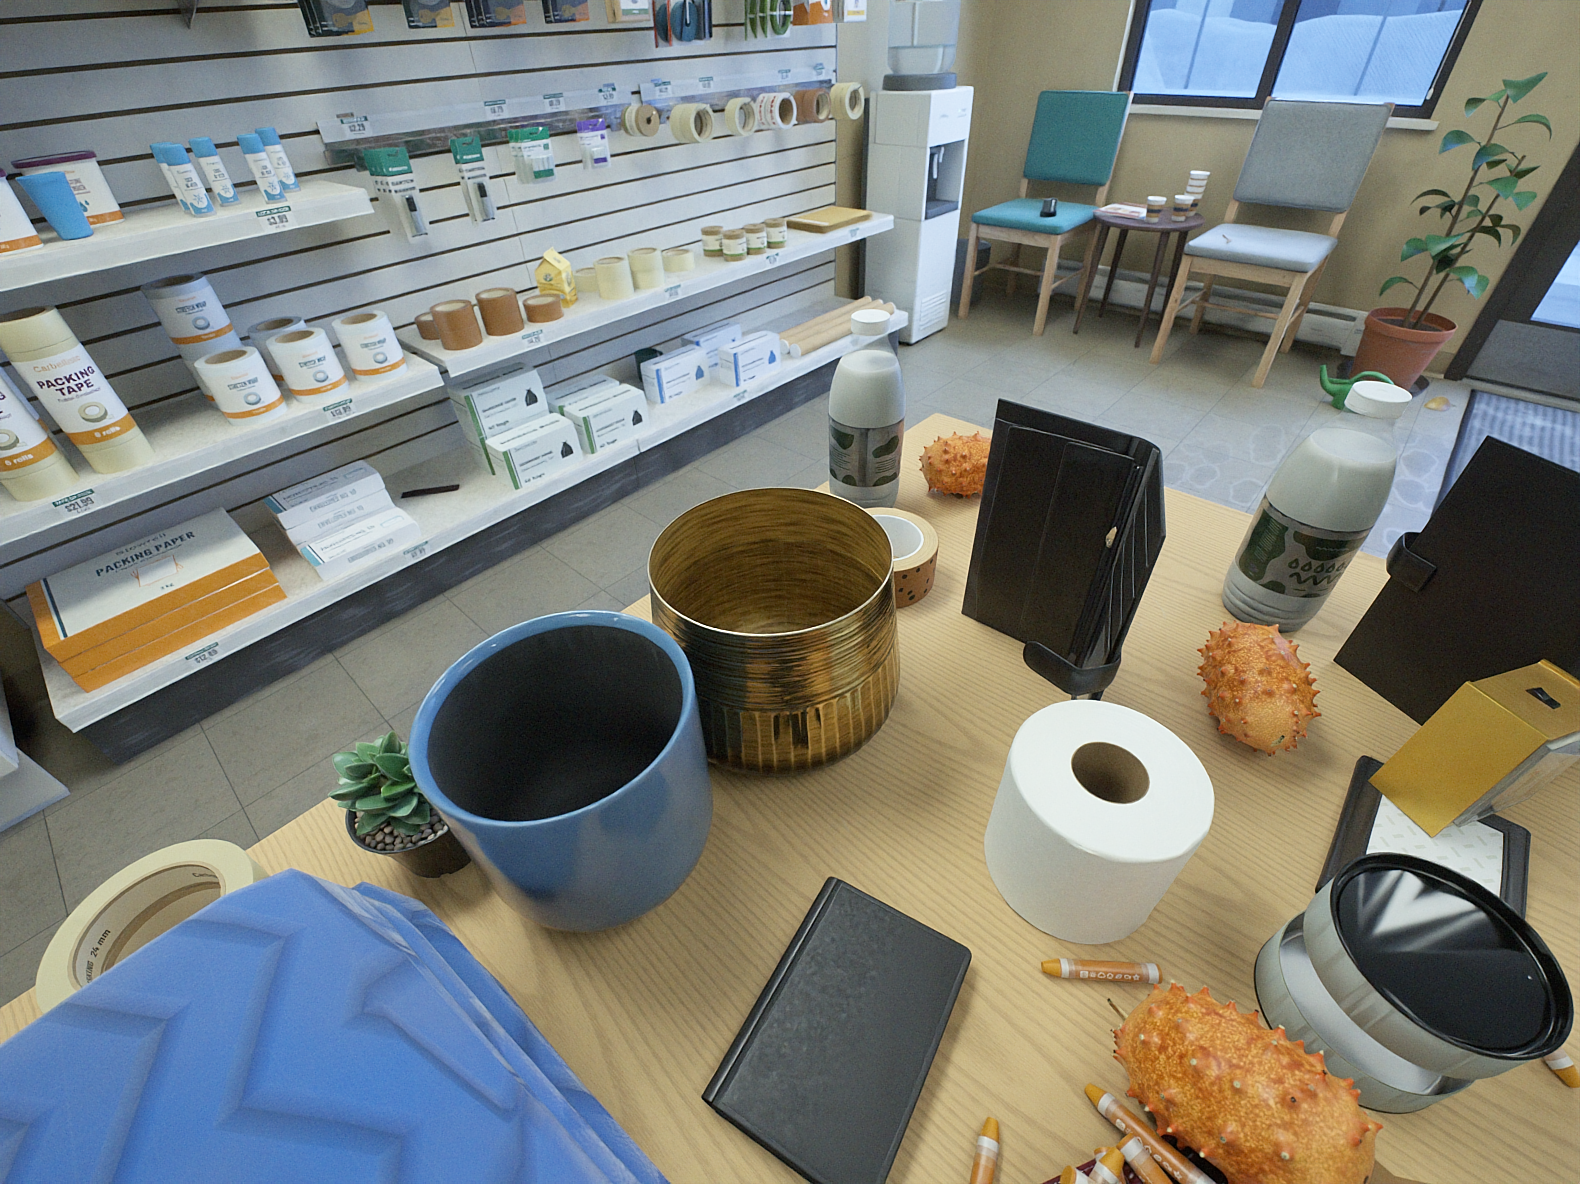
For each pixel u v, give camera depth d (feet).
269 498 5.400
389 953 0.954
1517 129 7.343
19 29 3.799
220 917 0.972
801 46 7.896
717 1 6.906
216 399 4.564
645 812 1.174
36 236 3.662
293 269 5.287
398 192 5.124
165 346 4.910
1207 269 8.530
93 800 4.555
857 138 9.280
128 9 4.079
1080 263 11.170
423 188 5.746
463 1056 0.854
